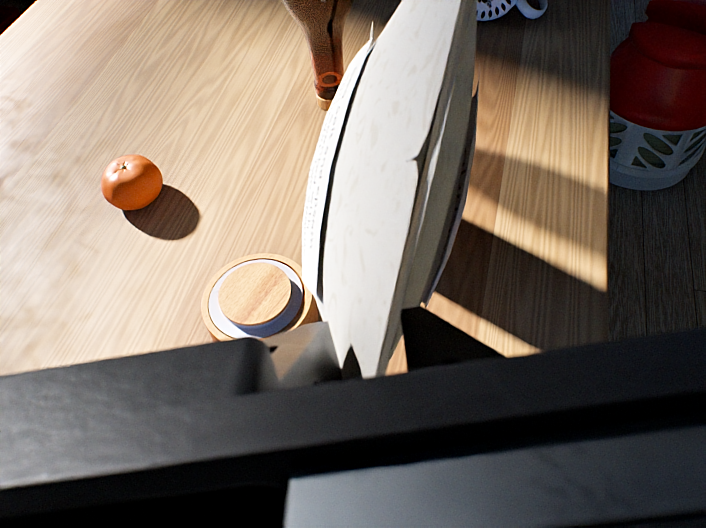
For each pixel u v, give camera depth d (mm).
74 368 63
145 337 442
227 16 706
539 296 438
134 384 58
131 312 457
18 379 63
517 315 429
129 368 61
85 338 446
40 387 61
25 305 469
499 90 584
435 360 91
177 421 52
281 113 589
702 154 1581
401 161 97
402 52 108
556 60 606
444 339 95
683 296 1325
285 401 52
